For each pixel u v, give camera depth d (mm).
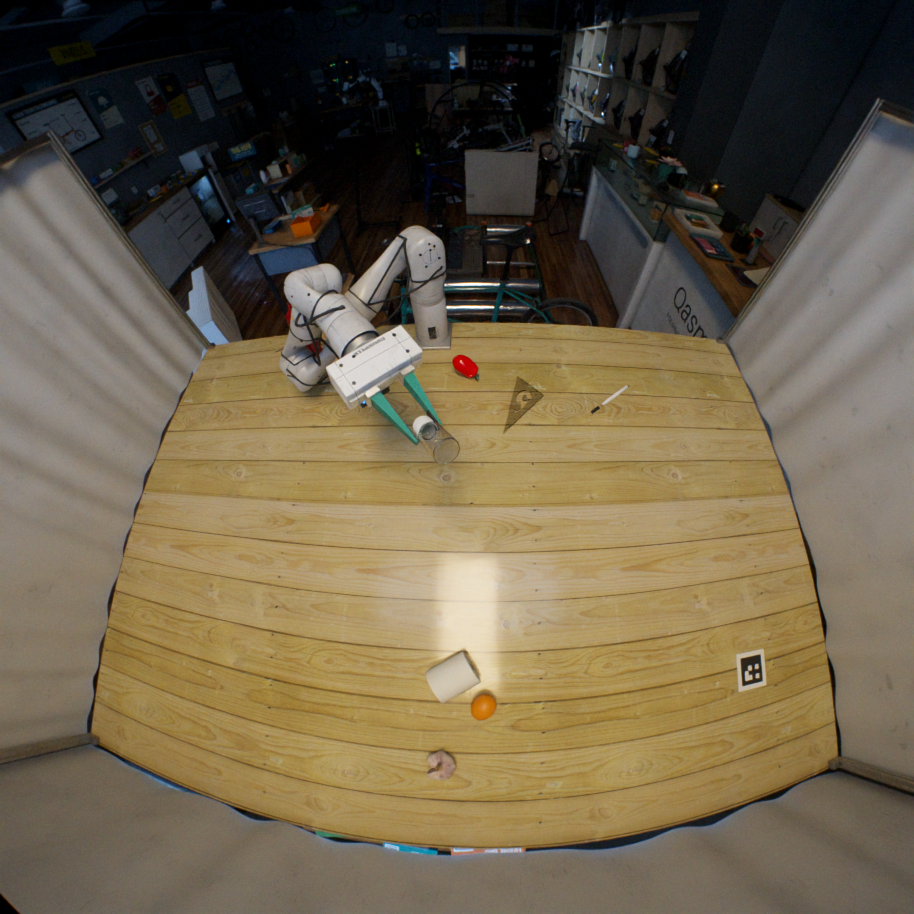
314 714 514
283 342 979
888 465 419
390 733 504
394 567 659
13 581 351
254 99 6081
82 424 546
